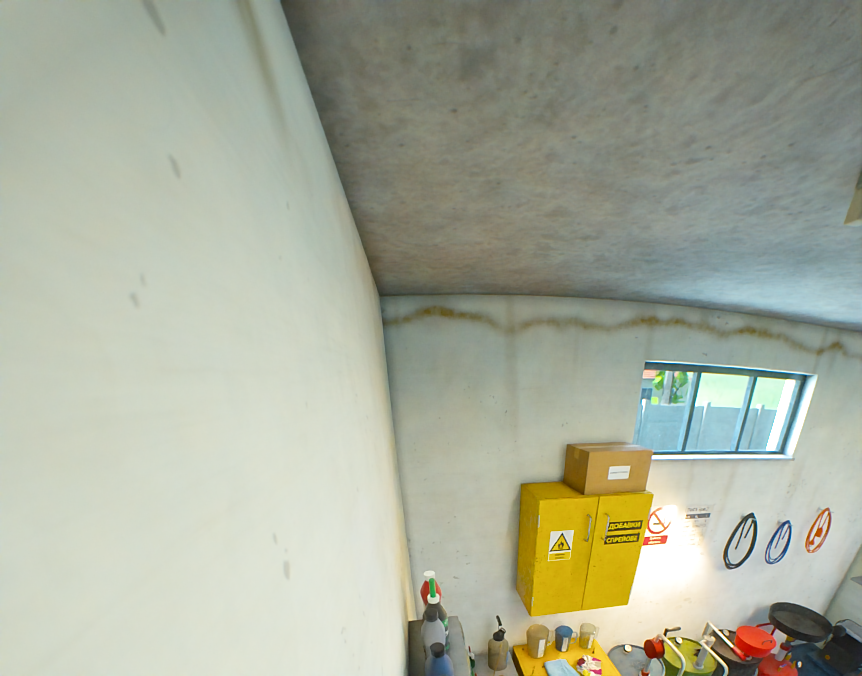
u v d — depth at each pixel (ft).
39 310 0.230
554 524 5.339
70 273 0.254
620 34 0.938
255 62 0.641
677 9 0.887
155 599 0.356
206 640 0.441
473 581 6.829
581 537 5.524
